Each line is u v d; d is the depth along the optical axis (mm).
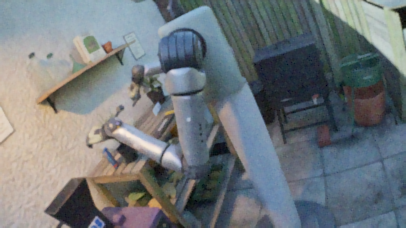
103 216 900
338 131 1895
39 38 1146
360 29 2054
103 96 1529
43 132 1086
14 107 949
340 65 1701
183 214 1620
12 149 891
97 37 1583
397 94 1563
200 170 724
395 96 1637
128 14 1945
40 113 1092
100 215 888
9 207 781
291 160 1898
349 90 1890
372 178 1306
